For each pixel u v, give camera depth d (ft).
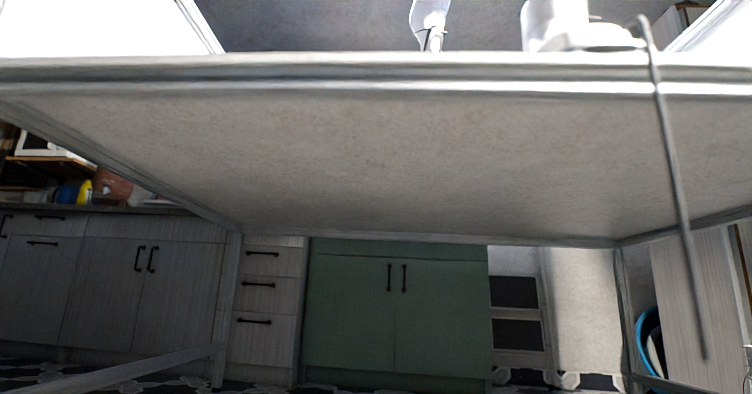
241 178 3.493
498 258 7.711
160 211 6.585
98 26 2.986
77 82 1.838
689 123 2.016
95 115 2.368
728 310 4.812
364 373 6.187
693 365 5.341
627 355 4.938
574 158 2.576
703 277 5.239
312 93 1.787
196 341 6.014
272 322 5.977
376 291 6.321
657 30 6.326
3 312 6.497
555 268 7.538
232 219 5.444
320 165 3.030
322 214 4.761
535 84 1.617
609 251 7.520
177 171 3.400
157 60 1.791
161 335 6.098
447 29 7.562
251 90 1.758
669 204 3.466
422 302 6.195
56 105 2.262
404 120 2.203
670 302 5.848
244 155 2.911
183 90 1.790
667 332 5.884
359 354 6.067
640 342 6.303
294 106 2.118
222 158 3.004
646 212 3.776
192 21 4.348
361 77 1.729
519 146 2.446
